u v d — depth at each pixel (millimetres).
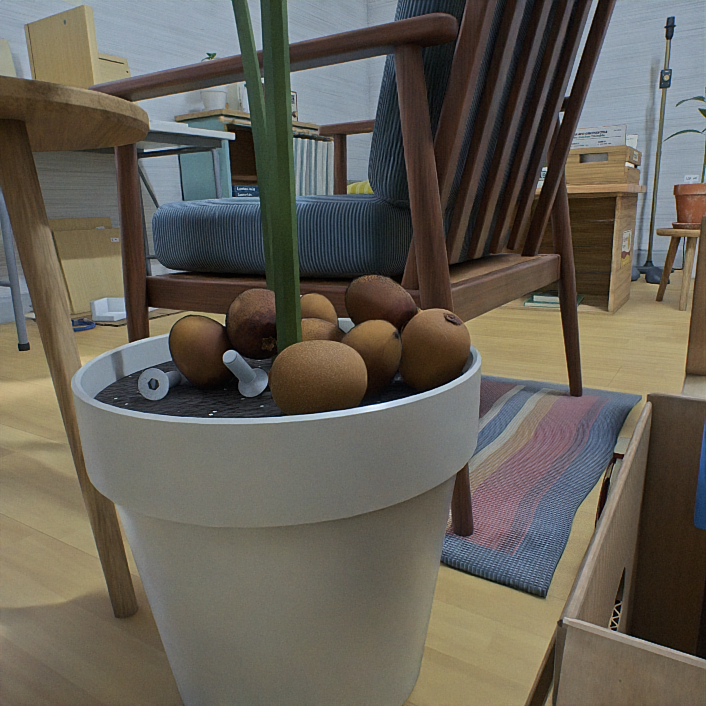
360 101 4217
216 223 876
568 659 170
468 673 508
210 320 454
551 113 951
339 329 476
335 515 344
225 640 393
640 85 3390
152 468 342
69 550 713
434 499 409
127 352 515
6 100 458
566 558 668
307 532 356
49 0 2307
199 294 886
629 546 334
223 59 728
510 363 1490
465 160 775
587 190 1985
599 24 981
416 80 619
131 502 359
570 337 1169
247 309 429
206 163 2810
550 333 1818
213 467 330
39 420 1172
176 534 368
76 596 626
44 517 793
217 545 361
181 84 779
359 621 398
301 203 803
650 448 383
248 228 846
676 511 383
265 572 365
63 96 491
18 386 1413
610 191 1948
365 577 385
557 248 1141
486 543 685
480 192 862
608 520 238
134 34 2637
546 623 566
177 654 432
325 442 330
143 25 2670
